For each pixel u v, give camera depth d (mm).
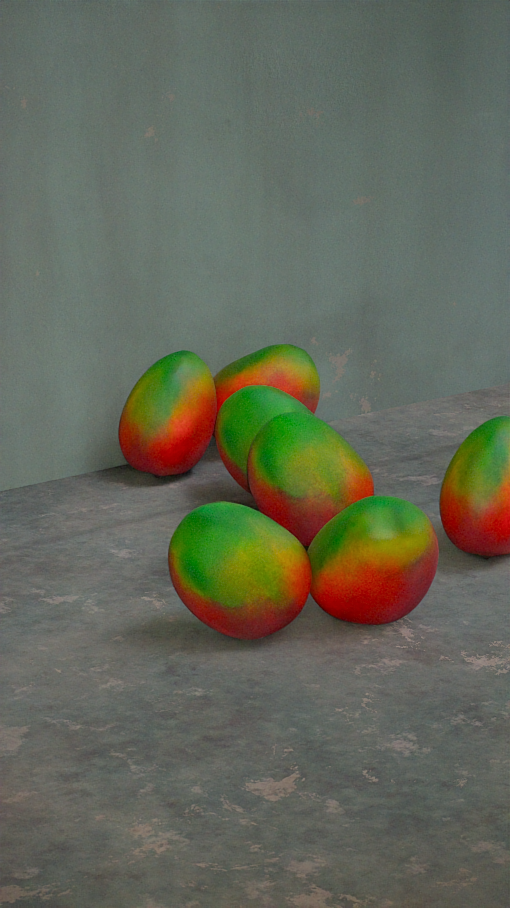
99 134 1404
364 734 1091
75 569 1303
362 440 1549
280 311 1535
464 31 1564
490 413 1615
